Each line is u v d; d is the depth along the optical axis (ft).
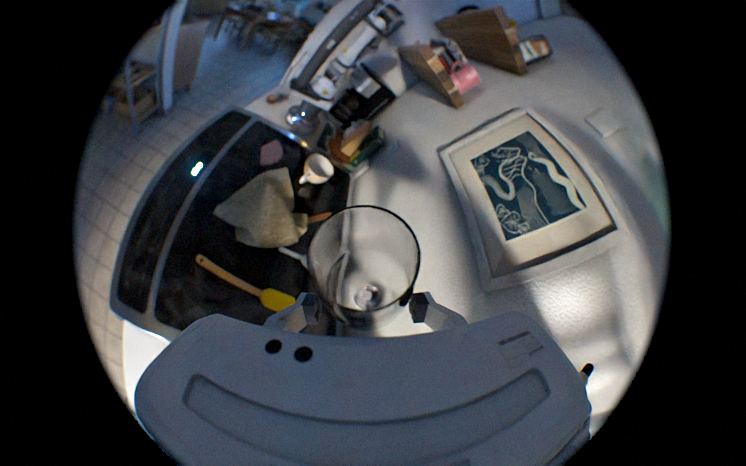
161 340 0.327
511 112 0.883
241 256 1.035
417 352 0.174
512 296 0.645
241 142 1.238
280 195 1.408
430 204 1.326
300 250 1.462
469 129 1.218
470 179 1.035
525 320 0.181
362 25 1.419
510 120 0.826
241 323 0.192
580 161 0.382
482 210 0.905
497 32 0.521
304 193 1.703
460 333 0.195
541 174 0.619
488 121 1.066
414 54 1.122
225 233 0.978
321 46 0.948
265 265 1.167
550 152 0.569
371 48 1.355
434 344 0.184
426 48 0.856
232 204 1.065
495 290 0.734
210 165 0.956
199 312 0.641
